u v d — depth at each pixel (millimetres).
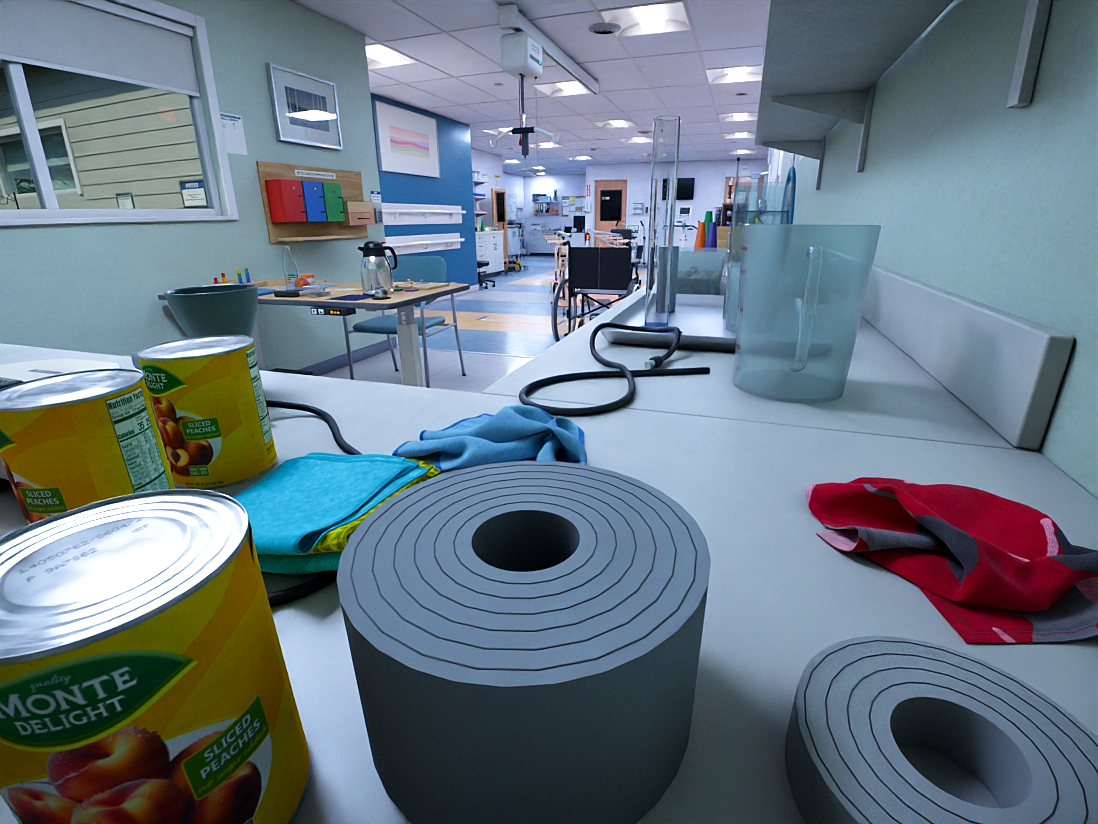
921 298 706
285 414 536
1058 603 252
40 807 118
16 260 2150
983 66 612
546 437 428
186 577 131
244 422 387
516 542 215
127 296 2601
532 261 14835
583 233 14422
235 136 3059
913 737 188
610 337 814
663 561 178
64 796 118
